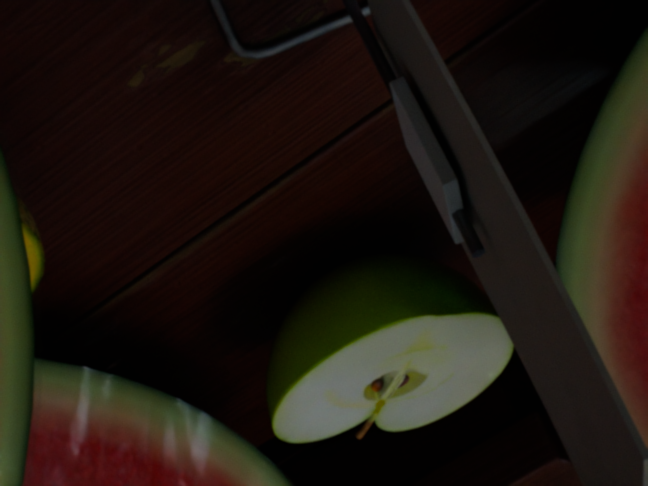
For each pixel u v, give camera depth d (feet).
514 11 1.146
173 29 1.003
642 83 1.042
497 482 1.570
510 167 1.344
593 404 0.680
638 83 1.043
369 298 1.258
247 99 1.104
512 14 1.146
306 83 1.114
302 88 1.118
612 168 1.068
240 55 1.040
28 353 0.732
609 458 0.701
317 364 1.250
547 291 0.679
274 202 1.246
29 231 0.985
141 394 1.264
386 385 1.351
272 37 1.051
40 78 0.997
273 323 1.440
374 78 1.142
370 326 1.238
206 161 1.156
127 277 1.264
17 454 0.730
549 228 1.483
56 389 1.200
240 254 1.301
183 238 1.242
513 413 1.622
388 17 0.834
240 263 1.314
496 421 1.628
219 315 1.385
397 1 0.767
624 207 1.076
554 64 1.220
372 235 1.359
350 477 1.712
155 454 1.279
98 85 1.026
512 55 1.185
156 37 1.004
